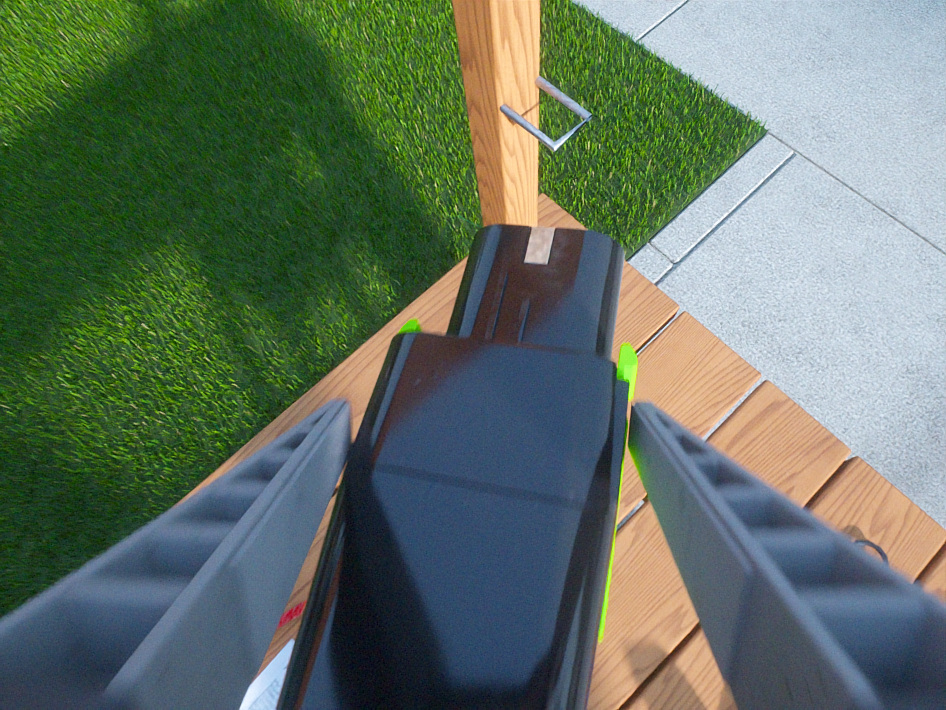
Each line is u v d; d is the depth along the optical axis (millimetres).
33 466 1483
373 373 541
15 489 1445
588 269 177
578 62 1784
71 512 1421
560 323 170
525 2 326
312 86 1833
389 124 1767
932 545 447
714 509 96
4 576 1393
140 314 1602
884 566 79
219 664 79
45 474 1477
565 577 119
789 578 87
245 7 2014
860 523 457
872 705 57
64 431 1514
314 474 120
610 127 1687
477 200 1622
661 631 445
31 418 1537
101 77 1963
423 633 119
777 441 486
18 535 1412
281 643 467
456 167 1680
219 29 1975
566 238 182
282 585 101
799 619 69
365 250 1619
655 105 1675
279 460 116
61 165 1826
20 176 1842
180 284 1621
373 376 540
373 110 1792
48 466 1473
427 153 1715
